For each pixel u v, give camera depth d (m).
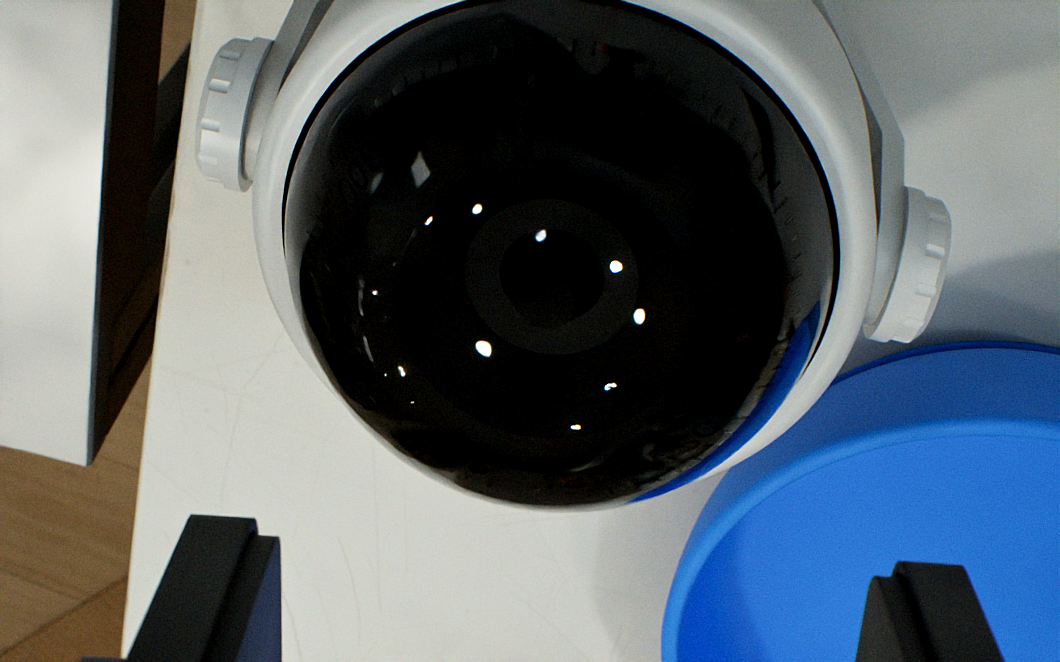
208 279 0.386
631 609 0.425
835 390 0.348
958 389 0.323
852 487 0.377
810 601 0.402
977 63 0.313
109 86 0.437
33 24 0.428
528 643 0.440
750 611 0.408
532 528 0.415
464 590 0.432
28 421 0.519
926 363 0.338
